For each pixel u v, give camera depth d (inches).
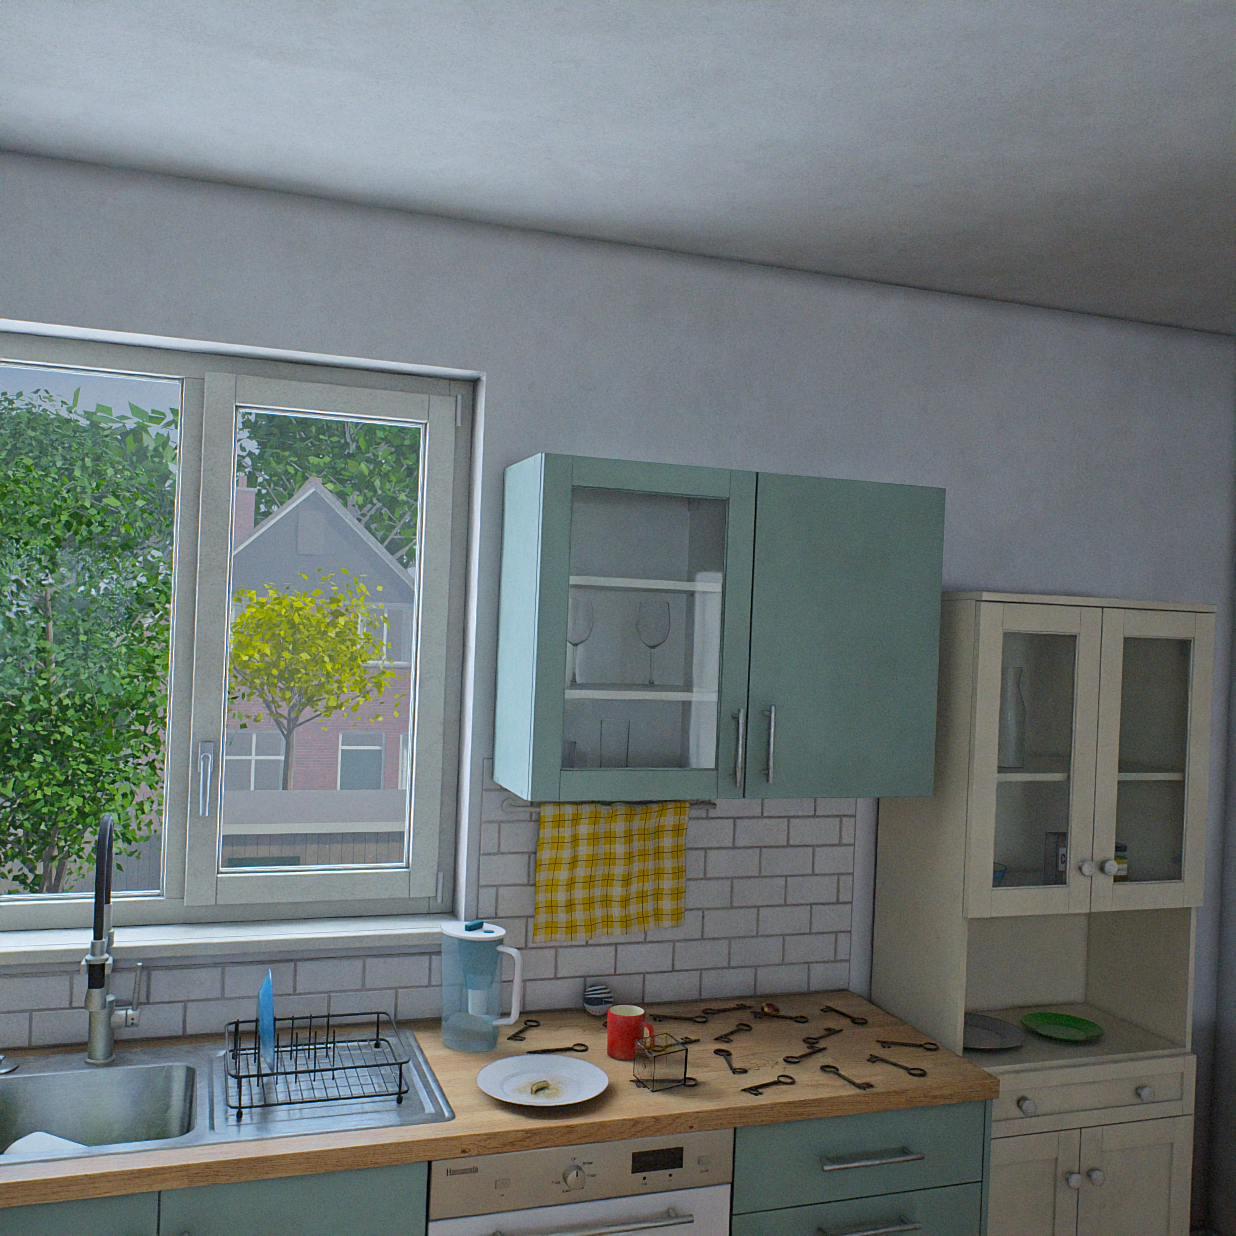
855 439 121.16
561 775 97.43
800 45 73.00
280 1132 83.08
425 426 111.62
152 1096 94.26
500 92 81.21
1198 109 79.50
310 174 97.91
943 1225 98.12
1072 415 129.89
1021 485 127.86
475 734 108.79
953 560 125.22
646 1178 89.26
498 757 106.91
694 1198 90.75
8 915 100.89
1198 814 115.91
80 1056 95.47
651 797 100.05
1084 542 130.70
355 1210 82.38
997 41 71.54
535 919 107.76
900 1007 116.81
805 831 119.79
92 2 71.26
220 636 105.27
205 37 75.07
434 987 107.80
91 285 97.67
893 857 118.94
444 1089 92.03
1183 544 135.20
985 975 125.85
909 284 121.84
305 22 72.64
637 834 111.15
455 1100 90.02
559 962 111.55
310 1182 81.35
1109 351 131.37
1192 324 132.63
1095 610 111.47
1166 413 134.10
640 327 113.36
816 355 119.55
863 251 111.90
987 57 73.56
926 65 74.91
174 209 99.65
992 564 126.82
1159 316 129.94
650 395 113.81
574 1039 104.20
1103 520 131.49
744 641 102.61
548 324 110.40
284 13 71.64
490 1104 89.55
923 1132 97.34
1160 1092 115.35
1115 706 112.41
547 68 77.40
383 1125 84.80
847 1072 99.01
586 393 111.71
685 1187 90.33
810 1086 95.64
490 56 76.06
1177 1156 115.77
